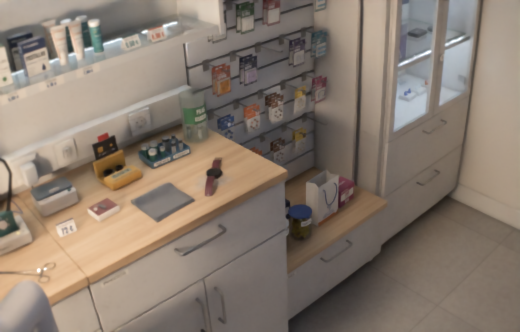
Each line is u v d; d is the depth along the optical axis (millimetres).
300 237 2251
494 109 2699
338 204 2403
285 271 1968
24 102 1604
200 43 1973
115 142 1741
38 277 1354
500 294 2441
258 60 2197
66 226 1502
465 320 2325
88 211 1575
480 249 2721
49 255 1429
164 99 1910
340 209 2402
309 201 2291
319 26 2321
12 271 1375
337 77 2359
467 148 2919
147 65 1861
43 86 1389
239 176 1725
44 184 1631
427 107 2492
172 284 1598
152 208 1588
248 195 1661
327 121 2515
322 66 2402
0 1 1228
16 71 1526
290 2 2196
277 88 2330
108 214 1564
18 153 1619
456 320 2330
